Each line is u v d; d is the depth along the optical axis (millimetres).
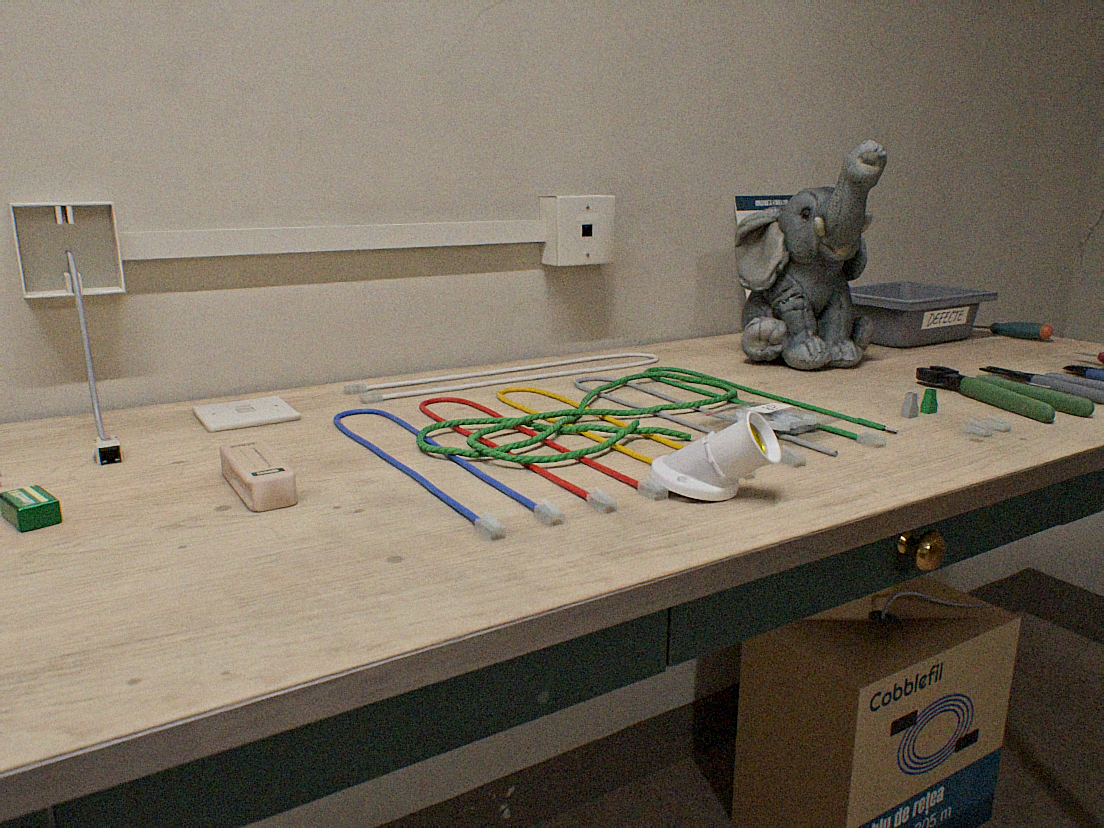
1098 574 1848
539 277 1135
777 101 1282
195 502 635
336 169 967
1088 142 1731
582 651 567
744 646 1266
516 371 1066
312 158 951
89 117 834
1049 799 1398
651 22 1139
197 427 828
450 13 996
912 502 639
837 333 1083
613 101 1135
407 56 981
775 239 1076
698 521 598
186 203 895
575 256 1101
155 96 859
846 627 1236
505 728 547
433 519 603
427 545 560
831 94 1336
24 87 802
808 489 659
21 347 846
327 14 927
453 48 1007
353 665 424
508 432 809
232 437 795
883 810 1181
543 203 1102
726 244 1291
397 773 1189
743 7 1212
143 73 849
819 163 1355
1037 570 1962
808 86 1308
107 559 540
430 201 1033
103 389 892
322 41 930
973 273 1627
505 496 646
